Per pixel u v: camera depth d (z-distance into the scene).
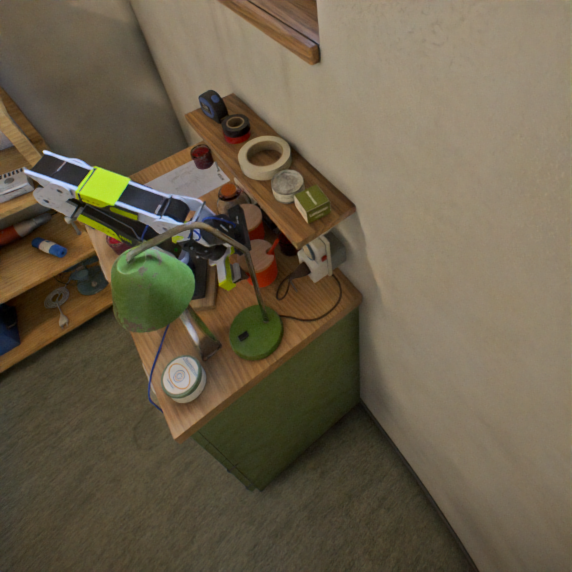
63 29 1.539
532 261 0.480
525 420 0.670
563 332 0.496
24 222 1.777
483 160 0.465
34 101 1.615
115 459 1.620
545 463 0.689
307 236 0.761
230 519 1.473
